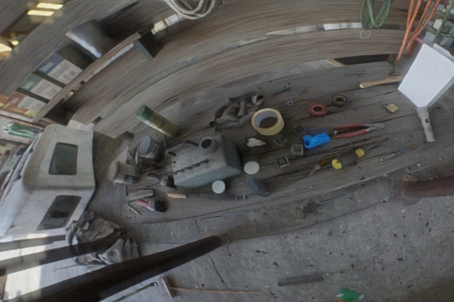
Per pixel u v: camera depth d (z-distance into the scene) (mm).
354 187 1261
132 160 483
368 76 658
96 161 1299
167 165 479
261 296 790
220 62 419
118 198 1078
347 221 1141
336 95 580
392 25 2818
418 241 1028
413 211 1153
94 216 813
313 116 558
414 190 1019
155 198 416
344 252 1024
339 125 531
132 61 227
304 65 1926
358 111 570
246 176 469
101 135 1565
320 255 1015
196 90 485
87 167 1061
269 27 357
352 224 1129
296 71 1870
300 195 445
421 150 502
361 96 602
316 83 635
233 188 451
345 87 624
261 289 832
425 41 2076
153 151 456
